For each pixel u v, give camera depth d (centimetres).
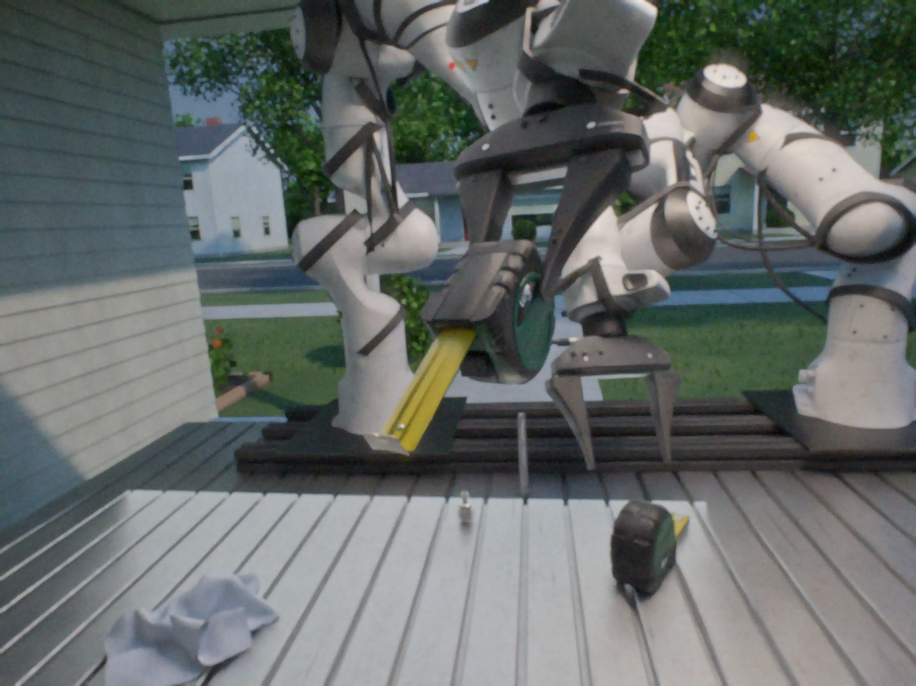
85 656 56.4
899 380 90.7
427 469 94.1
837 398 93.9
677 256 72.7
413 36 67.7
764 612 57.7
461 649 56.5
